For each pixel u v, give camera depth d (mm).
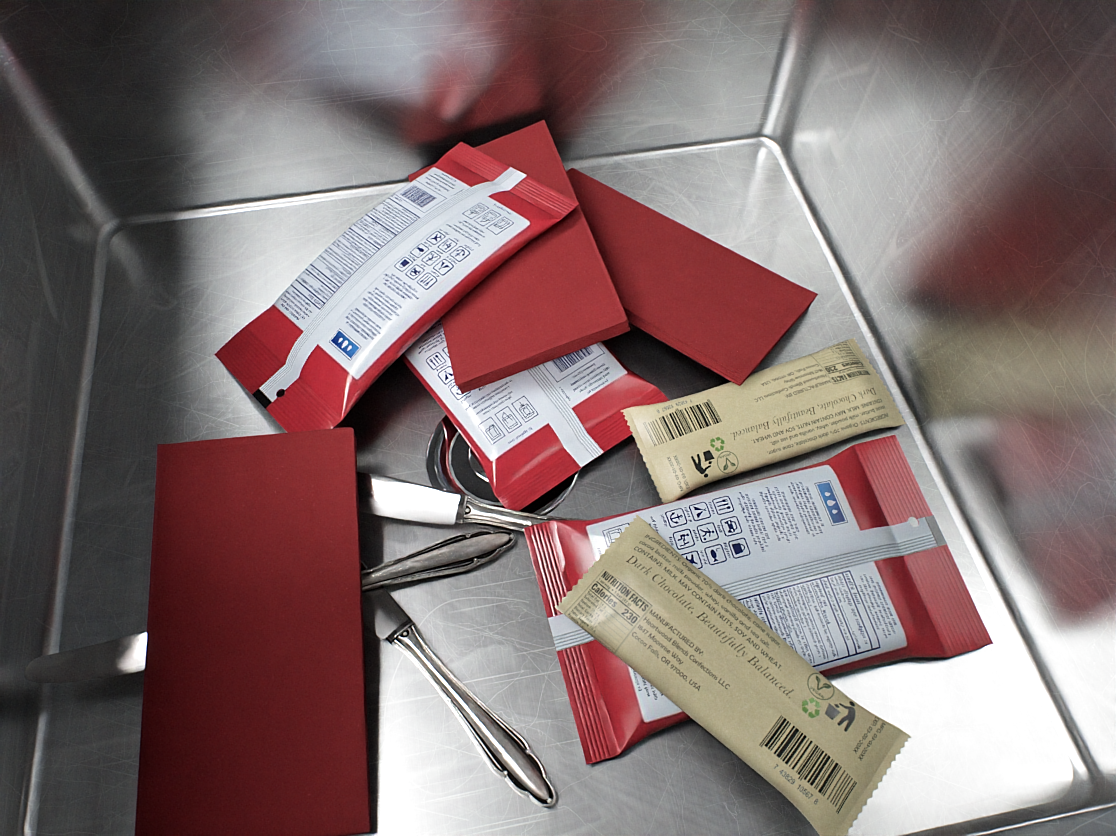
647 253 540
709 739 399
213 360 516
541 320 465
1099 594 367
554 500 464
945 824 380
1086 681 384
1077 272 349
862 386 486
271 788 373
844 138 525
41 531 433
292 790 374
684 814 381
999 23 372
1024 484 405
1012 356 399
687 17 528
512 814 381
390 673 415
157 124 521
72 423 485
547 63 537
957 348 442
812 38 544
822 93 544
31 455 435
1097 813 111
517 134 564
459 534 445
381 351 462
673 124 599
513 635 425
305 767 378
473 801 384
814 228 576
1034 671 415
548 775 390
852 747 363
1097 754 384
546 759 394
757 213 585
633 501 466
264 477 431
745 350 489
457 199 510
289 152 557
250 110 525
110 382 507
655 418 472
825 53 531
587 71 548
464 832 377
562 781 389
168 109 514
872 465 455
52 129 506
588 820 380
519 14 505
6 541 400
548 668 416
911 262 472
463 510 444
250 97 518
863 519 433
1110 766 376
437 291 469
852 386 485
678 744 398
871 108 488
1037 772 392
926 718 404
